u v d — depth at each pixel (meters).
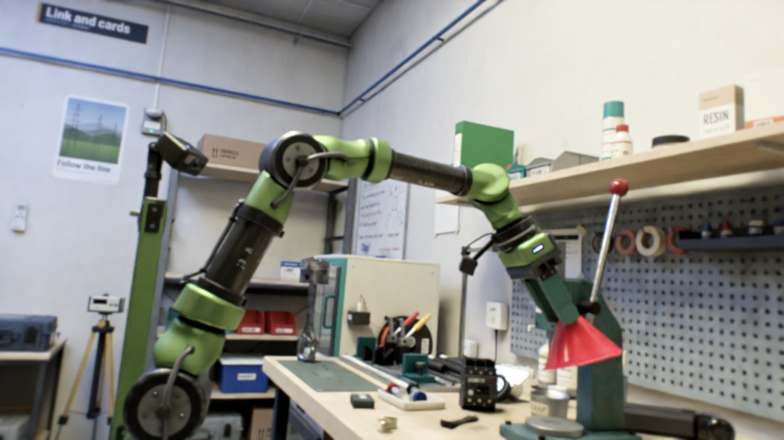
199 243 3.623
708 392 1.205
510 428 0.980
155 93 3.607
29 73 3.349
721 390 1.178
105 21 3.544
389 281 2.133
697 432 1.067
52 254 3.297
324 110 3.995
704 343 1.229
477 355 2.089
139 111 3.569
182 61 3.705
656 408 1.106
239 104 3.820
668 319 1.322
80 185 3.393
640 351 1.384
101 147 3.460
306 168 0.695
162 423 0.600
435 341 2.182
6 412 2.899
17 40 3.343
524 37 2.069
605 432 0.995
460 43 2.532
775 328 1.093
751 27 1.247
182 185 3.621
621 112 1.409
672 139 1.211
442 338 2.345
